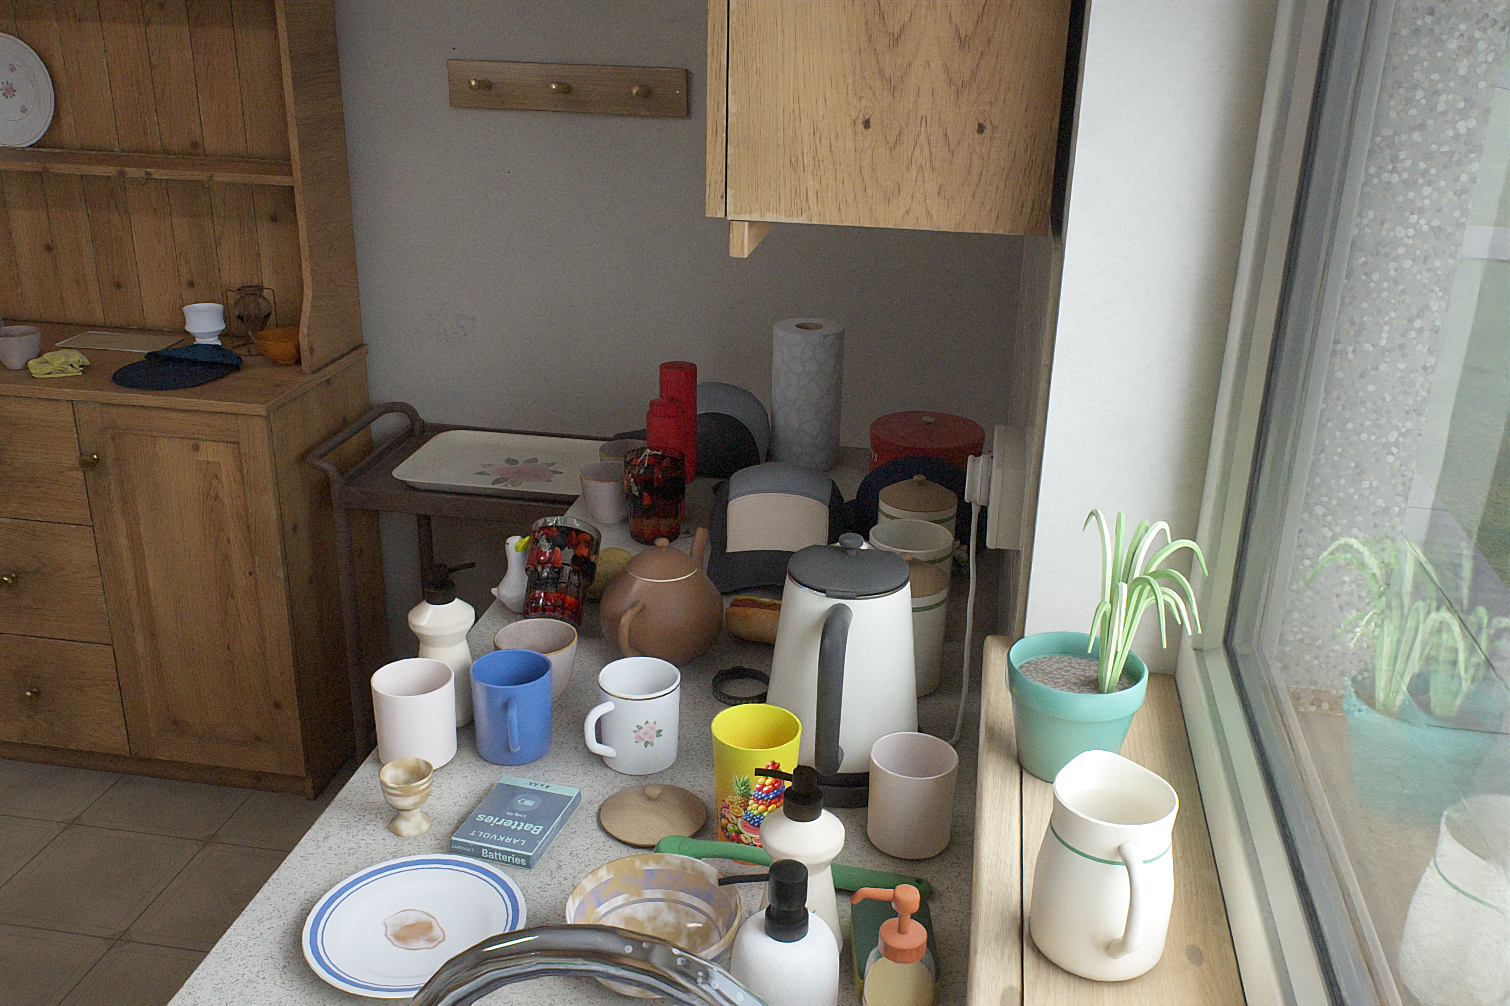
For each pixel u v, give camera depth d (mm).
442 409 3000
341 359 2838
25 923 2529
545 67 2680
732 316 2813
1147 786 887
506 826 1270
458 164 2796
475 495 2615
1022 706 1066
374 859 1248
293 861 1243
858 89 1202
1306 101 998
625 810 1294
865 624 1297
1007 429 1471
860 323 2772
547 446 2838
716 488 2119
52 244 2979
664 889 1166
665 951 613
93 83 2830
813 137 1223
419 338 2949
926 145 1209
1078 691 1073
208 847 2750
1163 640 943
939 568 1558
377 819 1305
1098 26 1067
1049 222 1307
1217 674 1125
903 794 1236
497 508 2535
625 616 1501
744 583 1743
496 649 1487
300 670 2794
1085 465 1195
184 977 2406
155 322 3003
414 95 2761
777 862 1000
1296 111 1005
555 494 2571
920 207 1229
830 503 1831
